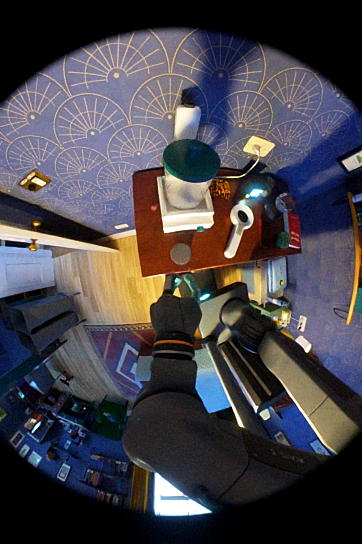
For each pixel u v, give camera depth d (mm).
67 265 1285
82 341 1407
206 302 455
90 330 1395
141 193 387
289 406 521
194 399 64
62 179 258
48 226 513
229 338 484
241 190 400
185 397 63
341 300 379
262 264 969
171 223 348
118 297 1390
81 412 1138
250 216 392
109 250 1081
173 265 423
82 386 1505
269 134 179
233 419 1144
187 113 108
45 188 245
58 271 1275
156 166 378
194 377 85
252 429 88
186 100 116
